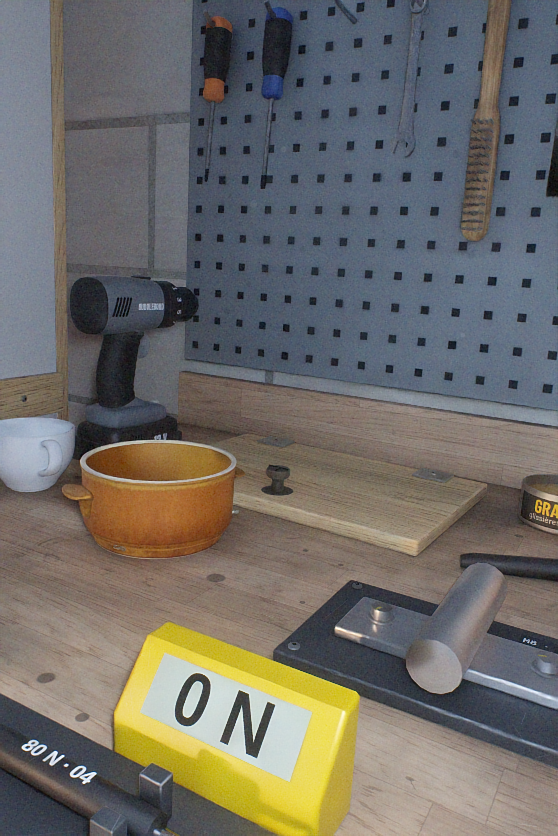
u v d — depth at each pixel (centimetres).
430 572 55.8
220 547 58.3
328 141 84.8
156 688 31.3
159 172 100.6
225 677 30.4
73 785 27.3
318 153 85.7
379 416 87.3
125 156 103.3
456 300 80.2
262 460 80.5
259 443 88.3
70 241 111.7
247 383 96.5
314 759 27.5
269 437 90.6
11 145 73.4
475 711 36.4
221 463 63.0
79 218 109.9
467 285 79.3
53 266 81.0
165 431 84.7
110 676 39.3
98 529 55.1
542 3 70.8
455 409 84.3
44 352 81.8
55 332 82.9
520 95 73.2
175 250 101.5
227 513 58.2
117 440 78.2
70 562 53.7
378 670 39.7
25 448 65.8
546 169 73.2
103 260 108.9
